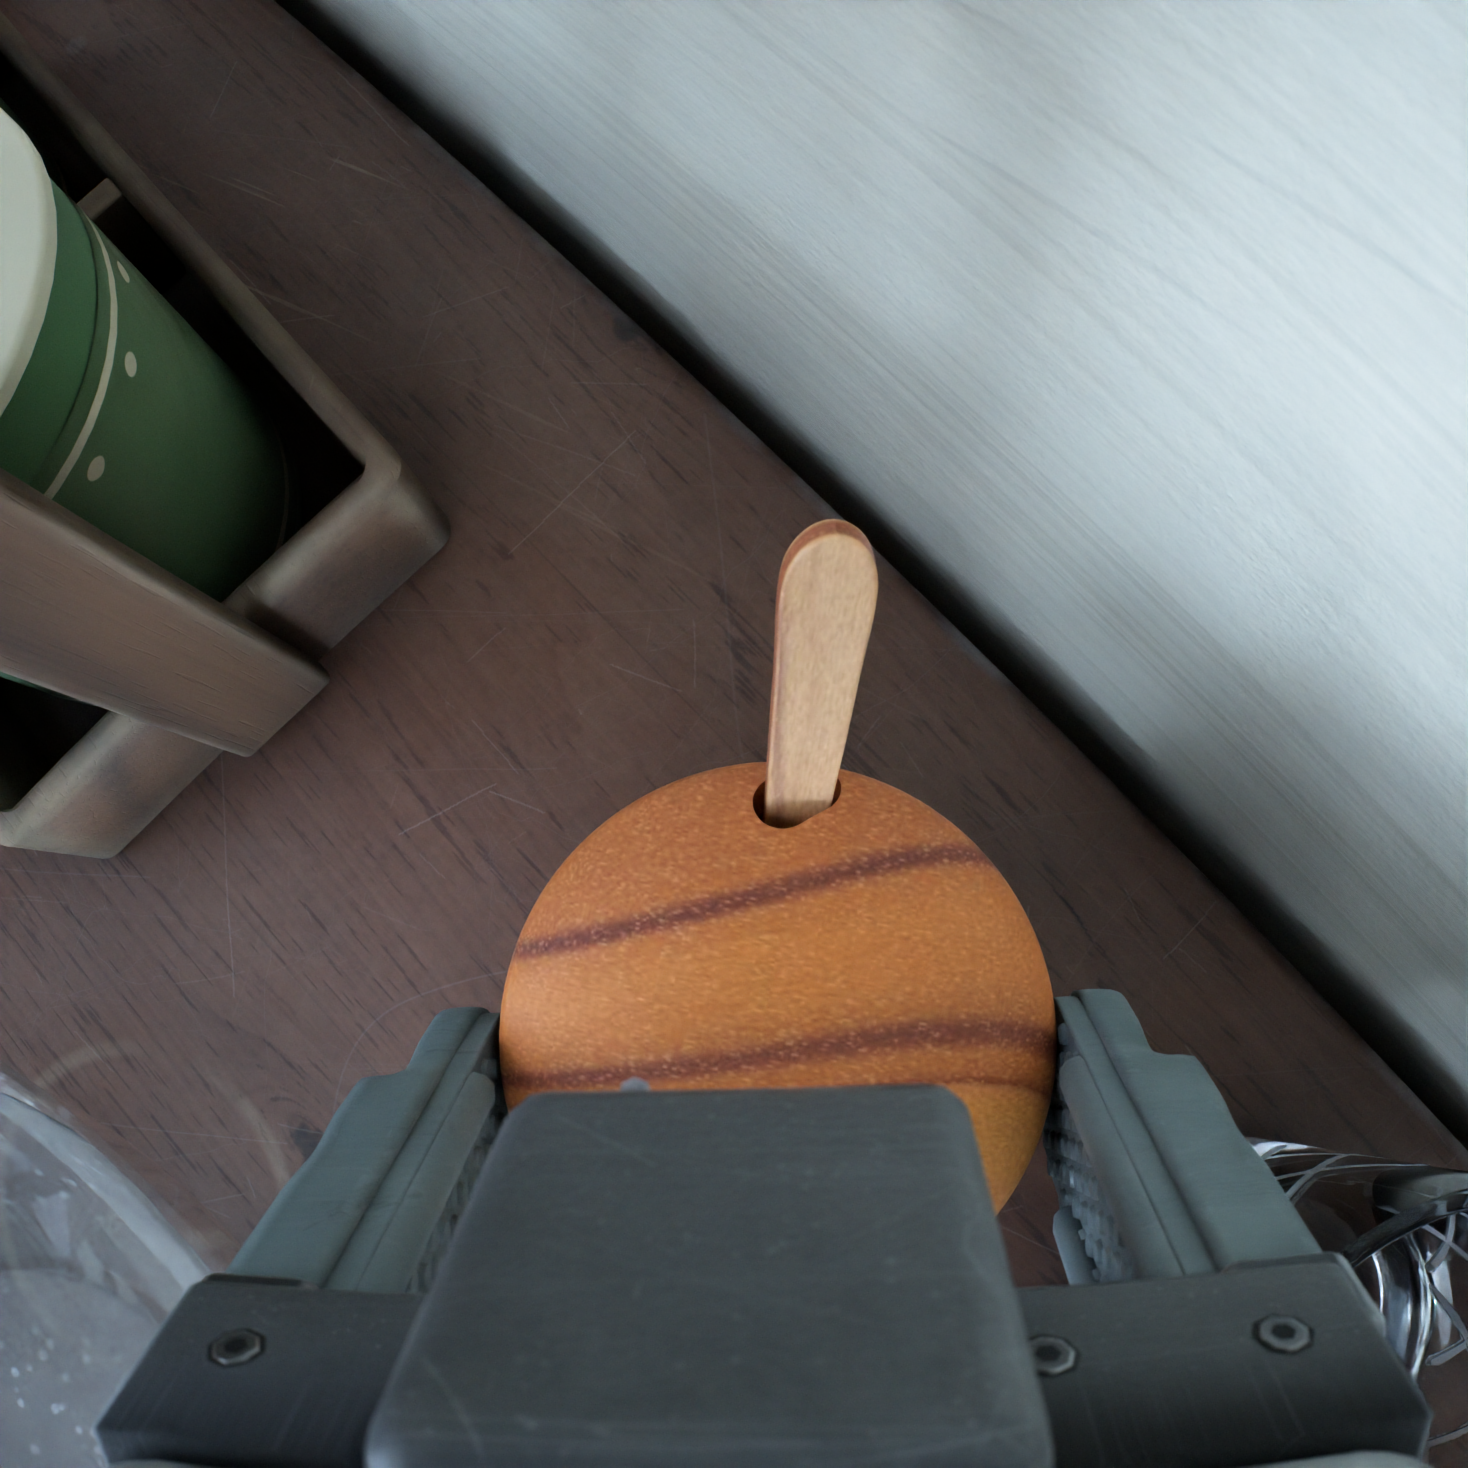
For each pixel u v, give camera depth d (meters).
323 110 0.308
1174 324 0.149
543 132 0.273
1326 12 0.094
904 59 0.148
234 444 0.241
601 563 0.285
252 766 0.278
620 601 0.283
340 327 0.296
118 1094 0.266
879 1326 0.056
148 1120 0.265
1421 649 0.158
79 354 0.180
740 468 0.288
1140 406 0.170
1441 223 0.102
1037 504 0.224
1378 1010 0.278
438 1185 0.128
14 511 0.153
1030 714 0.278
